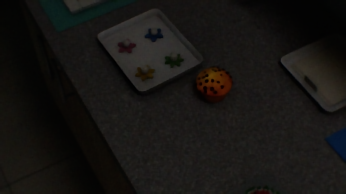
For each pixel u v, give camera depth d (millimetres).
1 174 2144
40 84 2411
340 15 1311
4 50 2543
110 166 1531
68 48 1294
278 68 1231
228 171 1079
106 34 1295
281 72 1224
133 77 1228
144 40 1295
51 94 2169
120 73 1241
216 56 1260
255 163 1087
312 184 1054
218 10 1349
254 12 1340
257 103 1175
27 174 2139
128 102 1191
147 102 1189
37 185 2109
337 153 1092
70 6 1359
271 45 1273
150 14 1330
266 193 1041
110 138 1137
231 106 1173
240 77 1220
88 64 1261
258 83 1208
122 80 1228
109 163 1524
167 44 1284
